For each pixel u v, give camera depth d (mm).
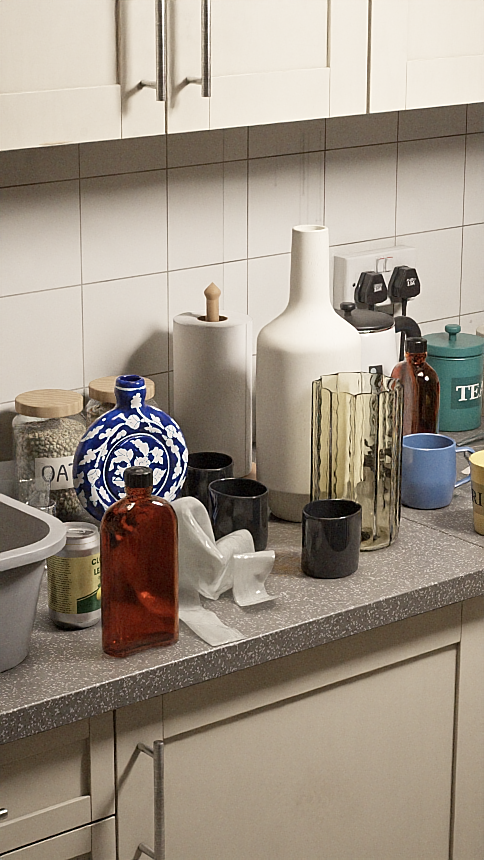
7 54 2244
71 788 2191
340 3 2527
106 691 2151
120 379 2527
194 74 2407
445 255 3193
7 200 2649
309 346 2572
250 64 2465
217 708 2295
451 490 2721
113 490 2530
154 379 2874
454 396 3066
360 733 2466
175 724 2259
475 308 3264
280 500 2649
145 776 2248
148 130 2383
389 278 3078
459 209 3189
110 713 2194
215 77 2429
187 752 2289
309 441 2605
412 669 2499
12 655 2169
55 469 2636
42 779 2162
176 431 2561
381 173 3065
